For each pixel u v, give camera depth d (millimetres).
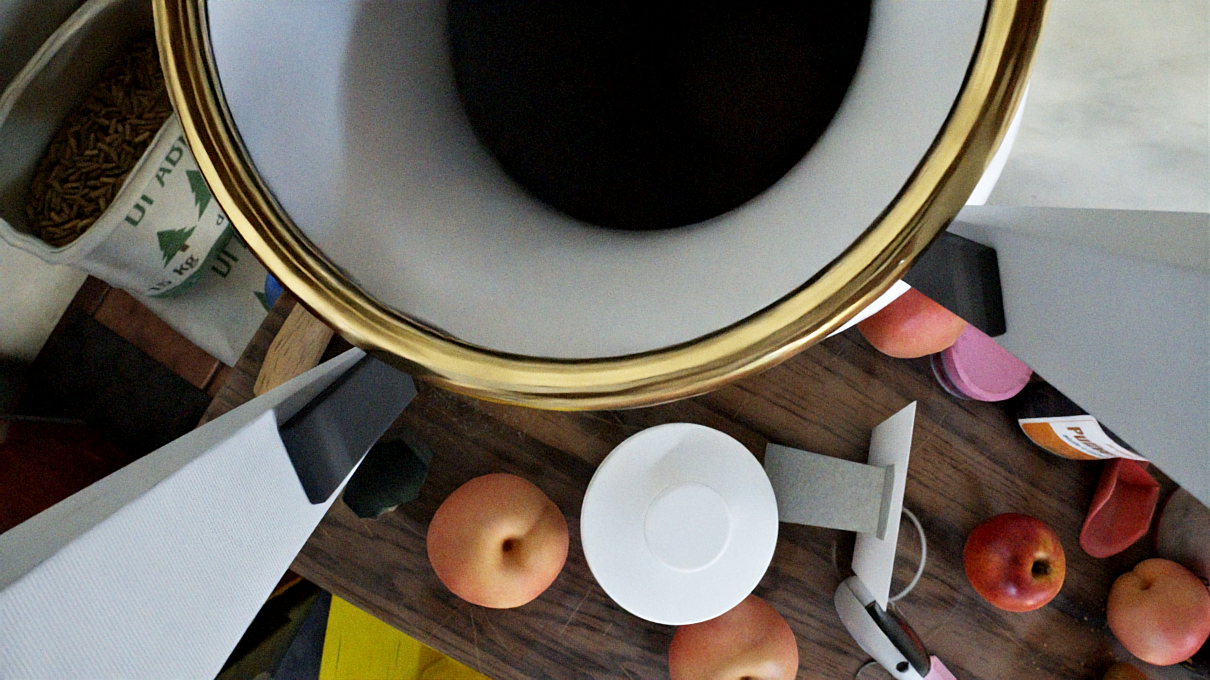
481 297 88
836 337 517
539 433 459
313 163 87
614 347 82
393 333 79
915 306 454
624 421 472
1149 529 554
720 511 370
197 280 895
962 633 500
